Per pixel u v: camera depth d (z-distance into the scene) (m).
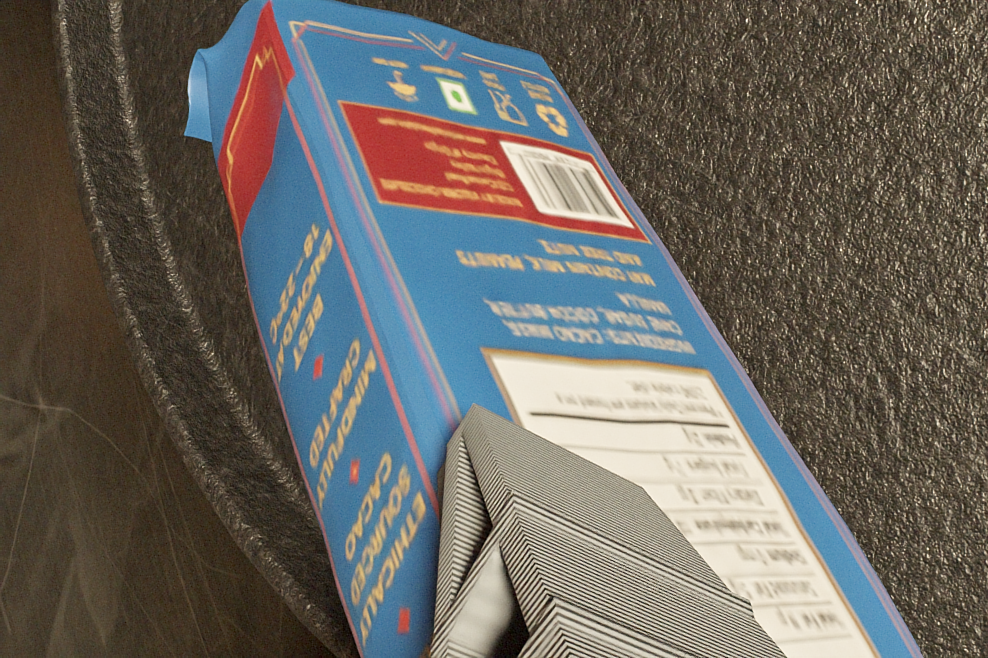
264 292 0.102
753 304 0.169
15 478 0.267
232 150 0.116
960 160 0.152
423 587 0.074
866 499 0.160
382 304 0.084
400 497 0.078
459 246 0.093
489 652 0.054
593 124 0.182
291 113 0.101
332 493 0.087
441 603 0.056
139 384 0.315
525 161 0.108
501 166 0.105
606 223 0.106
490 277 0.092
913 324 0.156
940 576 0.155
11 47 0.325
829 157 0.162
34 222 0.306
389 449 0.080
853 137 0.160
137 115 0.245
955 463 0.154
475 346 0.083
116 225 0.233
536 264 0.095
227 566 0.313
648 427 0.086
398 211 0.093
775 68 0.166
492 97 0.114
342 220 0.090
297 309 0.095
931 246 0.155
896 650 0.079
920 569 0.156
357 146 0.097
